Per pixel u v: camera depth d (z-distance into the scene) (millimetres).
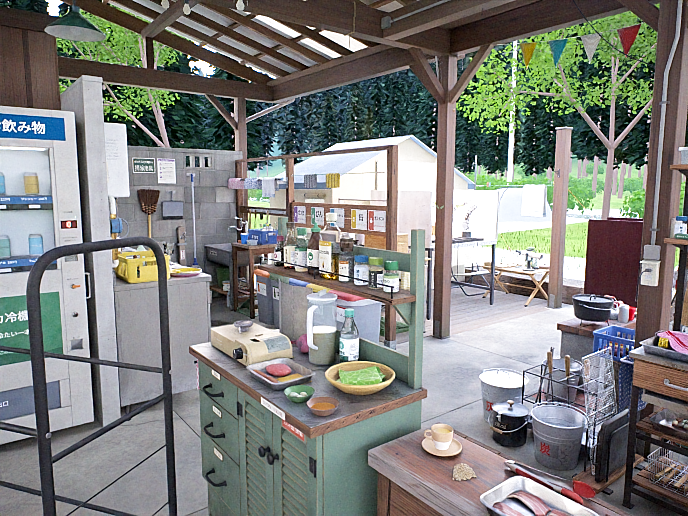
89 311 3078
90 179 2831
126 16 5918
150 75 5980
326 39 5476
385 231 4432
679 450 2102
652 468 2297
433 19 3592
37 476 2519
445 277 4764
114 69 5739
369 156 6268
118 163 3263
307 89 6297
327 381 1650
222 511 1998
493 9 4099
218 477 1948
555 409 2780
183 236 6175
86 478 2503
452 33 4451
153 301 3122
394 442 1417
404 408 1558
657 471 2361
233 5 3304
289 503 1526
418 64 4378
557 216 5932
